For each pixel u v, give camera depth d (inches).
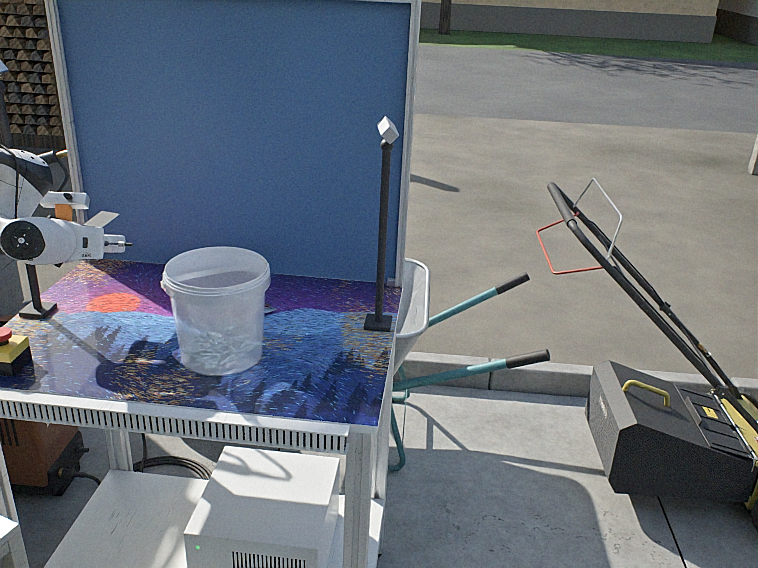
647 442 88.33
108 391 53.13
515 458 102.94
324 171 67.69
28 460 87.55
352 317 65.10
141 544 73.73
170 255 73.46
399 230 68.52
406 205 67.37
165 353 58.25
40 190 50.63
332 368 57.21
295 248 71.48
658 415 91.10
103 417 51.65
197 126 67.25
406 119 63.91
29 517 88.92
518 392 118.28
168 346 59.26
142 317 63.54
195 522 66.46
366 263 71.28
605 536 89.89
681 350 79.66
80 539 74.01
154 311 64.63
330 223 69.89
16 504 90.83
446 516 91.94
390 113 64.63
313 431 49.97
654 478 90.64
